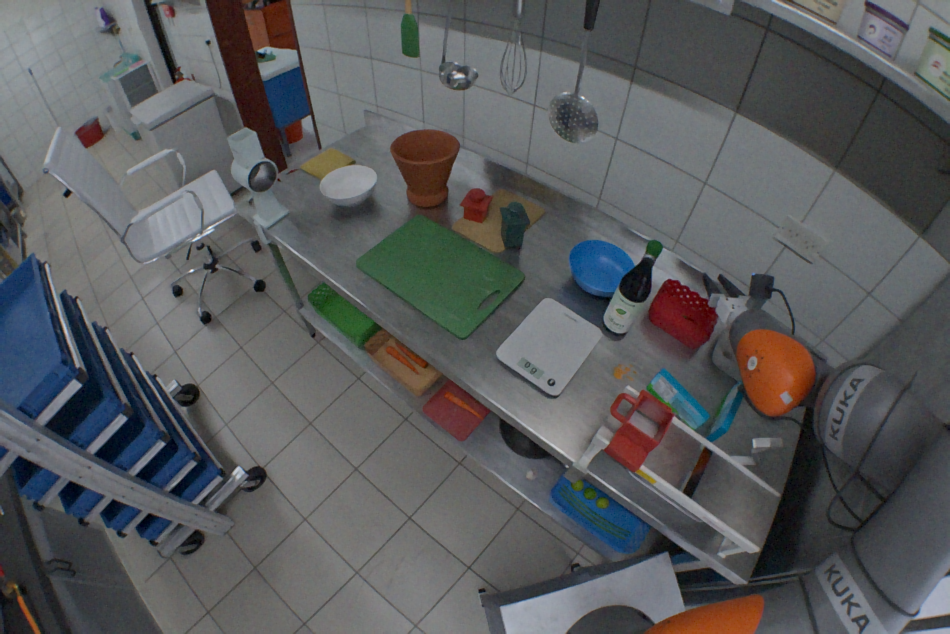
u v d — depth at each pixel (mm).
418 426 1710
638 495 723
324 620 1255
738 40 548
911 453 271
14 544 738
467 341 937
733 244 862
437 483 1570
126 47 3185
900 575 187
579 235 1136
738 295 714
